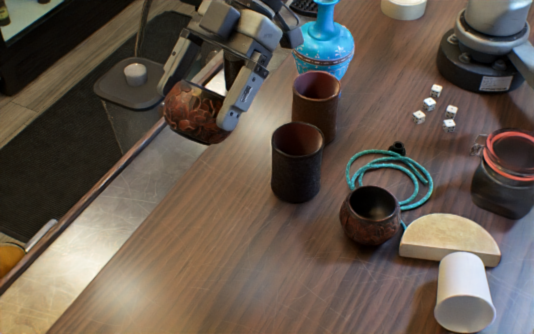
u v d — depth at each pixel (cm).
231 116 75.8
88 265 97.7
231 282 92.5
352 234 95.4
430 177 106.9
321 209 102.4
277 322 88.1
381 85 124.6
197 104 76.0
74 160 260.2
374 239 94.3
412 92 123.2
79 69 302.8
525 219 101.5
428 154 111.5
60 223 101.7
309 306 89.9
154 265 94.4
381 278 93.4
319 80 111.7
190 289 91.6
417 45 134.1
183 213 101.4
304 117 108.7
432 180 107.2
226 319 88.3
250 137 113.8
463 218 98.0
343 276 93.5
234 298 90.7
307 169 98.5
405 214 101.9
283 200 103.6
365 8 143.7
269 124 116.3
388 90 123.6
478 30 118.7
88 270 97.1
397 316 89.0
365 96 122.2
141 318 88.3
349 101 121.1
